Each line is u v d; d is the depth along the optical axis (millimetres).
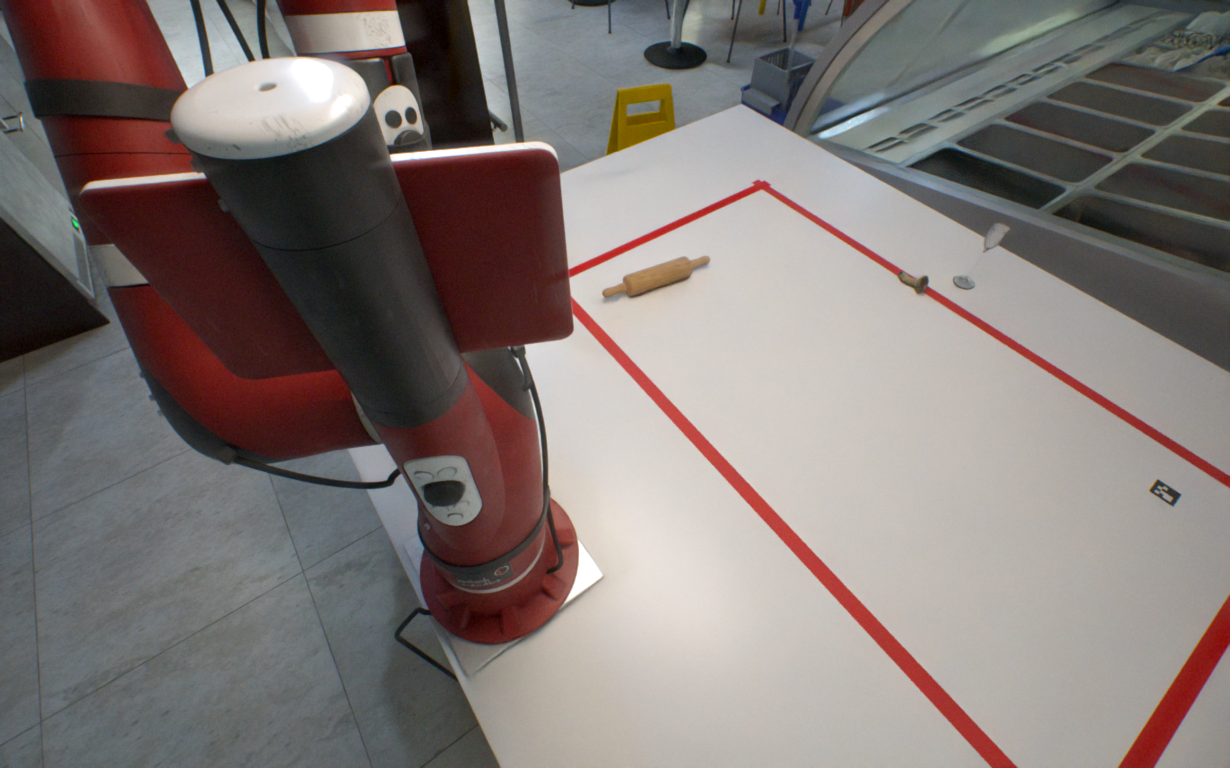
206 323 350
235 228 301
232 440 450
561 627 677
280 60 253
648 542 745
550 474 809
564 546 719
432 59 2137
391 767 1199
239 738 1231
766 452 833
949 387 912
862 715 620
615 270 1092
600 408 883
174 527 1539
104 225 290
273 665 1323
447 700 1279
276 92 233
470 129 2418
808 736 608
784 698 630
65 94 364
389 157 275
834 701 629
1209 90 1759
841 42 1347
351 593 1429
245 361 382
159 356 426
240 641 1356
